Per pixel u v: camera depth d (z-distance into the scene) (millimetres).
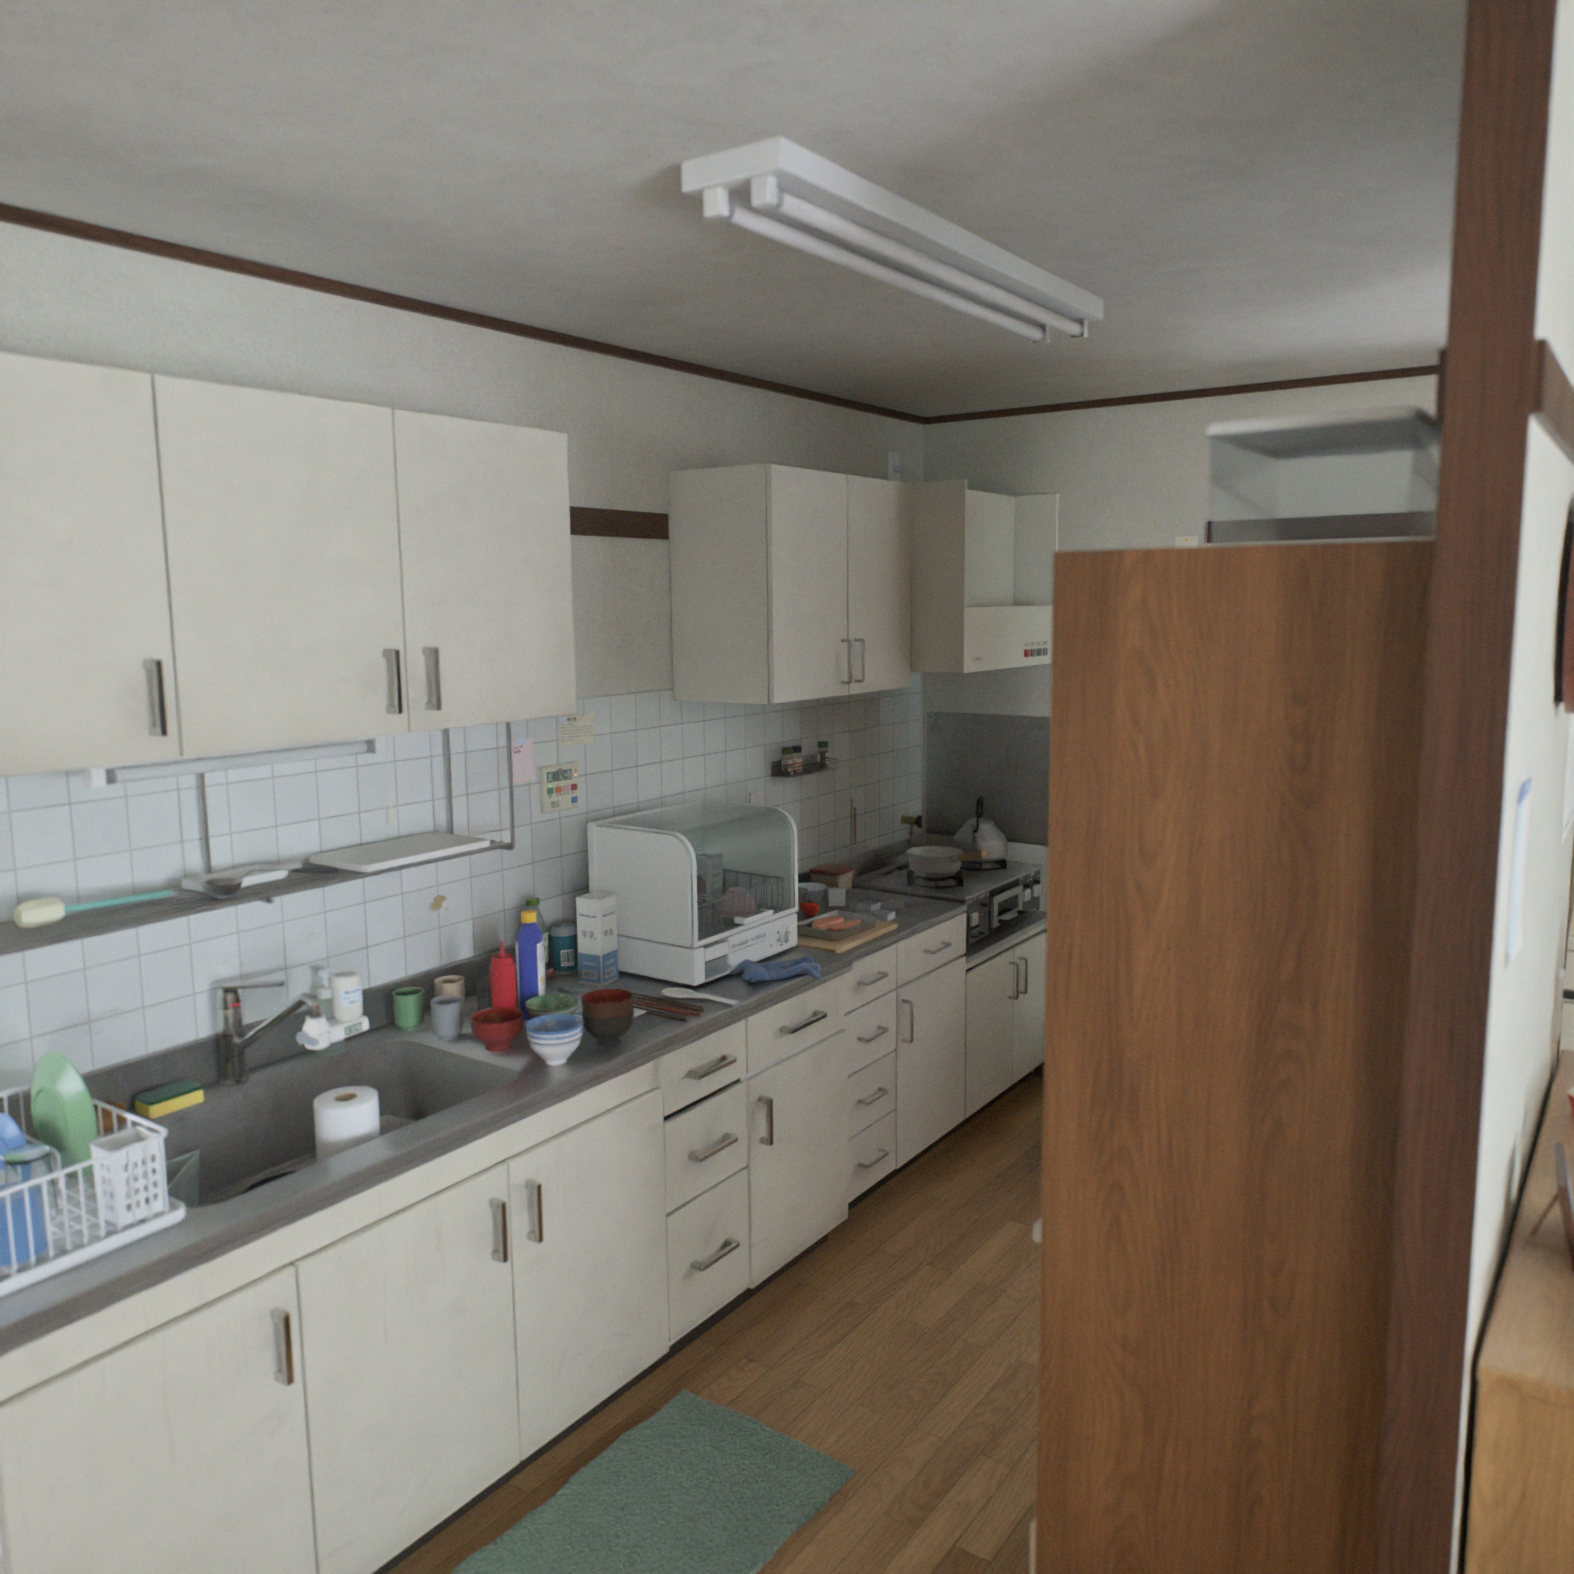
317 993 2646
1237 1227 1552
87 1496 1783
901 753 4695
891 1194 3781
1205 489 4116
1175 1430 1630
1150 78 1634
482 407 2967
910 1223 3604
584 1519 2439
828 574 3578
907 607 3956
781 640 3413
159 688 1976
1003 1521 2435
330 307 2622
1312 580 1414
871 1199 3751
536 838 3199
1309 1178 1495
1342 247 2435
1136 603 1530
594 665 3335
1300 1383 1531
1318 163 1961
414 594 2402
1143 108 1734
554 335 3110
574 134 1808
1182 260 2517
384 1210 2195
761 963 3205
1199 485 4125
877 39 1512
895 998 3657
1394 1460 1414
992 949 4169
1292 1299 1524
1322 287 2749
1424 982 1337
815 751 4222
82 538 1898
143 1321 1851
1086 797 1596
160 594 2002
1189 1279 1595
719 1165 2965
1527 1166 1987
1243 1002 1515
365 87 1637
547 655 2696
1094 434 4301
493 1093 2431
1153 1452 1651
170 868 2419
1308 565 1415
